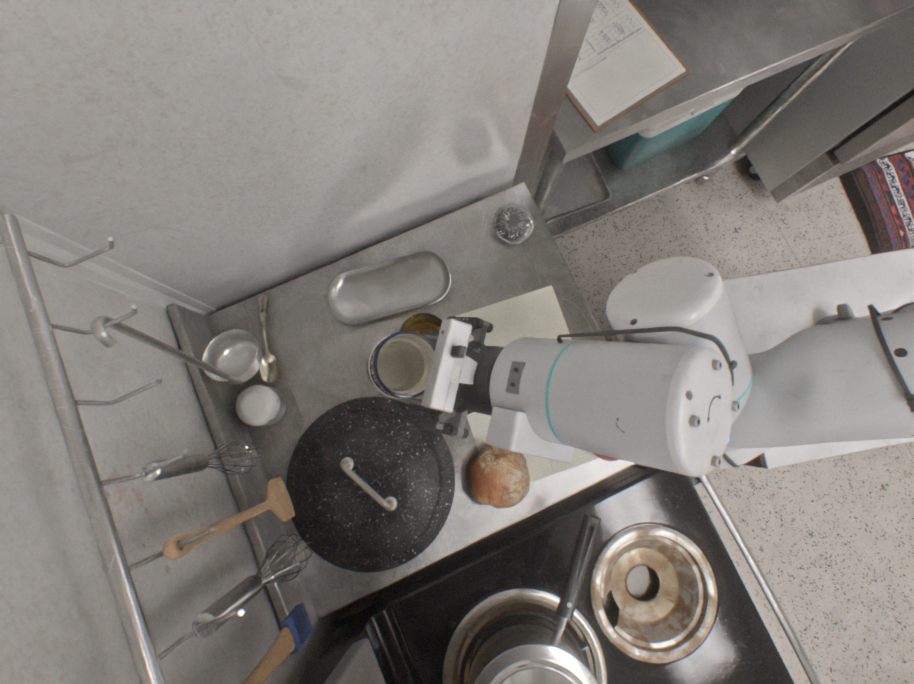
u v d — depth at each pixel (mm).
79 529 430
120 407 556
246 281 848
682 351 375
